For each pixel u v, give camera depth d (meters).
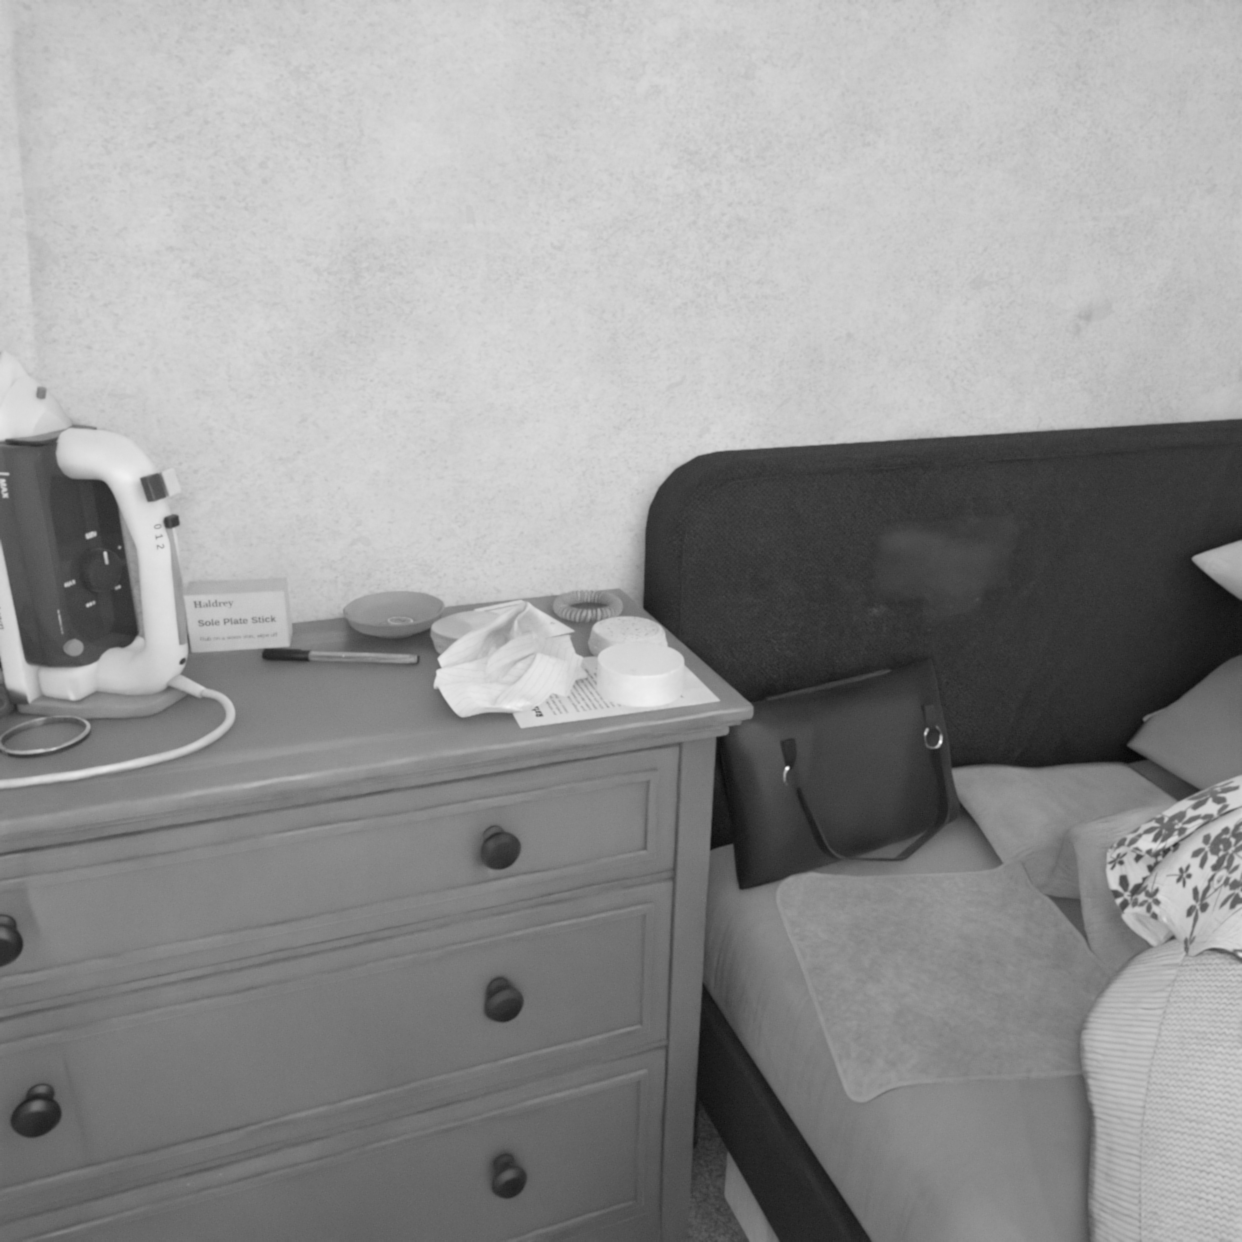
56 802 0.730
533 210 1.026
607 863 0.922
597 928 0.948
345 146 0.949
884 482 1.161
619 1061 1.015
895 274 1.190
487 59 0.965
